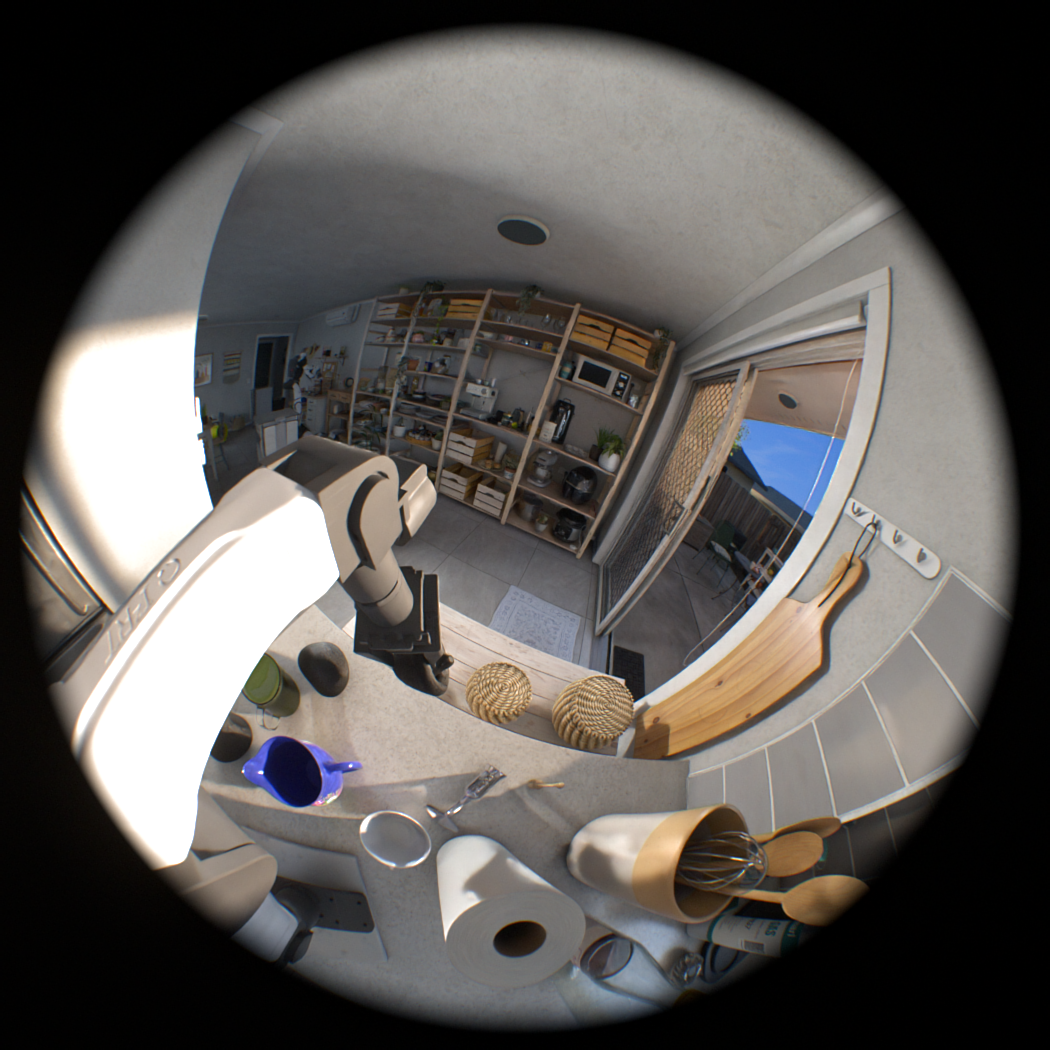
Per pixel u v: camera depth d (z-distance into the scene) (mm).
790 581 278
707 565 3543
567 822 183
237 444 1992
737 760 170
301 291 1128
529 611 1722
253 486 61
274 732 140
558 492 2488
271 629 59
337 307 2213
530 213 494
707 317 863
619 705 438
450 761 255
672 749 337
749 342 519
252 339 1634
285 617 68
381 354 2563
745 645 331
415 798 177
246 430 2453
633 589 1426
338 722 229
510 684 457
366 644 206
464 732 309
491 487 2922
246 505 53
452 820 161
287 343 2824
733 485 3630
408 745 254
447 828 142
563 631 1648
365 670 334
